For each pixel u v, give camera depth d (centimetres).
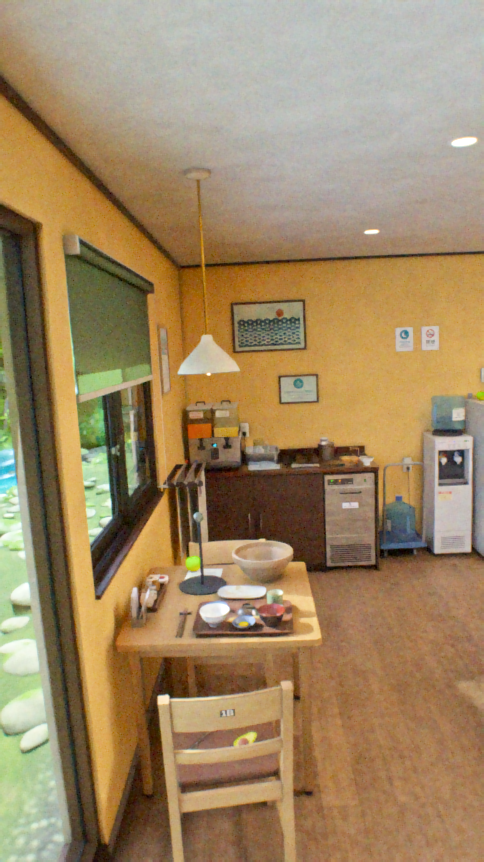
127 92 149.9
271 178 238.0
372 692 292.1
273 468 443.8
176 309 458.5
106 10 111.4
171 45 127.0
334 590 418.7
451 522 466.6
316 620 224.6
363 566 460.6
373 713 275.0
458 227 361.3
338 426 493.9
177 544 406.7
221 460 459.8
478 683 293.2
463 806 213.4
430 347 481.4
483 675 300.0
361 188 259.7
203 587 260.3
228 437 453.7
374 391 488.6
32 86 142.3
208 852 199.9
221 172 226.3
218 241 375.7
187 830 210.4
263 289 478.9
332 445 469.3
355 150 206.5
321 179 242.6
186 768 183.4
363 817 212.0
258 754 172.0
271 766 182.4
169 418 397.4
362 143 199.2
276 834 206.6
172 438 407.0
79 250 188.3
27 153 157.2
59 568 180.4
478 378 484.4
